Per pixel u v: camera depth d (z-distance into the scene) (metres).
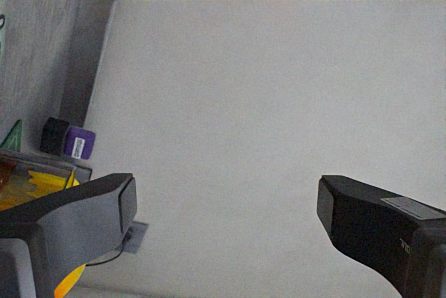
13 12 0.238
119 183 0.122
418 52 0.683
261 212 0.894
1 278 0.060
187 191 0.825
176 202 0.841
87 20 0.548
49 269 0.071
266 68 0.666
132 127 0.708
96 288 0.996
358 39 0.653
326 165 0.825
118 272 0.967
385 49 0.671
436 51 0.686
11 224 0.068
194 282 1.033
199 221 0.888
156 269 0.978
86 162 0.745
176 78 0.657
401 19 0.641
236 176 0.815
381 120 0.767
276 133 0.756
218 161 0.783
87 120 0.688
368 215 0.106
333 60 0.672
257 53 0.646
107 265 0.945
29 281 0.064
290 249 0.993
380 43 0.663
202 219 0.885
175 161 0.769
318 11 0.615
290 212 0.906
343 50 0.663
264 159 0.794
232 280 1.048
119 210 0.118
